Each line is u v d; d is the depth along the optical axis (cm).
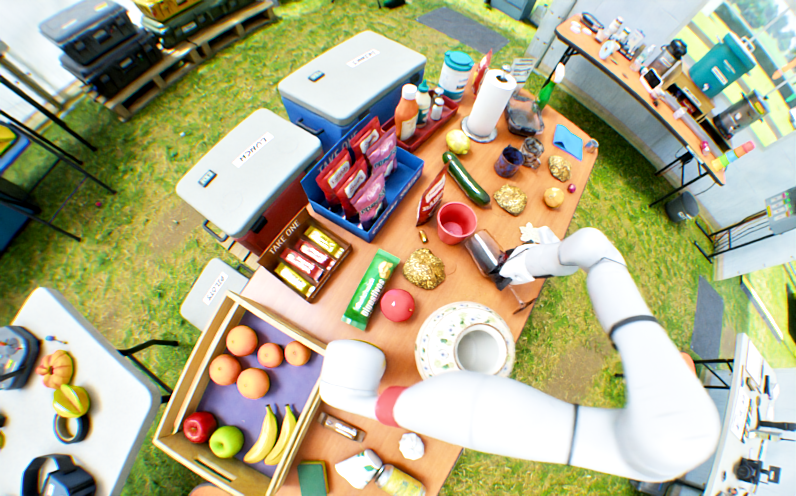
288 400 56.2
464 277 78.4
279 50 144.2
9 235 58.3
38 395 29.7
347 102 81.3
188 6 91.8
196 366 43.6
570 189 97.2
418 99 71.3
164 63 99.4
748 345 130.7
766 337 291.5
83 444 33.1
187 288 104.9
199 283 85.9
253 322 56.7
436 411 27.8
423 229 77.2
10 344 26.1
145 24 83.5
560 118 108.4
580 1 151.7
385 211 68.0
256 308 48.8
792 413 125.6
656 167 255.3
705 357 222.1
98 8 53.9
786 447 118.3
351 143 58.5
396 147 72.5
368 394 36.3
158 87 105.0
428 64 184.2
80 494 27.8
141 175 100.0
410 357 69.3
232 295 46.9
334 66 82.4
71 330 36.6
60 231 70.0
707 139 165.1
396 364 67.8
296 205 87.8
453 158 78.5
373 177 58.8
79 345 37.1
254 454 48.0
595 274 38.1
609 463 24.3
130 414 40.3
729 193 227.5
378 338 67.6
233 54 130.9
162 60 98.9
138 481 75.1
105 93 79.0
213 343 52.7
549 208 93.8
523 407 26.8
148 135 103.3
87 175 74.9
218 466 41.8
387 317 64.2
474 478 136.1
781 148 158.3
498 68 207.4
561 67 84.2
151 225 100.3
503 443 25.5
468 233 73.0
